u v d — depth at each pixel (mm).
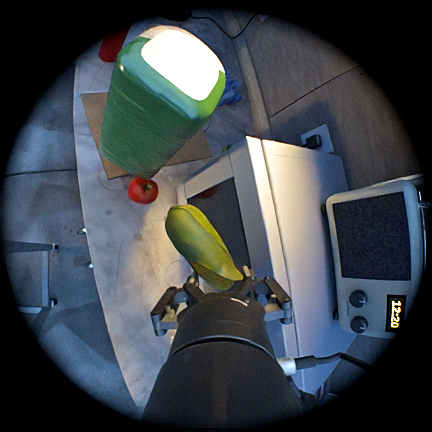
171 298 204
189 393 67
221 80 217
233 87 624
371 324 267
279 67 582
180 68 182
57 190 1030
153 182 394
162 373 89
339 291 315
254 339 106
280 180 281
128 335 371
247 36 652
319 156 374
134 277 396
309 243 308
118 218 392
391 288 244
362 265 279
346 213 295
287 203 284
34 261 921
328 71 464
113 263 375
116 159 315
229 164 289
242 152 264
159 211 445
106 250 371
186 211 247
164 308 183
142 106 190
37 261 930
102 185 380
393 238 241
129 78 161
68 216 1053
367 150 435
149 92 171
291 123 593
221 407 59
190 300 205
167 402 66
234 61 682
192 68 191
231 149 281
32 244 557
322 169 374
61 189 1044
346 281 302
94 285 1090
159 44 170
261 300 277
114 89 181
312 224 321
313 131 532
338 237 308
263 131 663
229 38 690
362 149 444
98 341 1051
